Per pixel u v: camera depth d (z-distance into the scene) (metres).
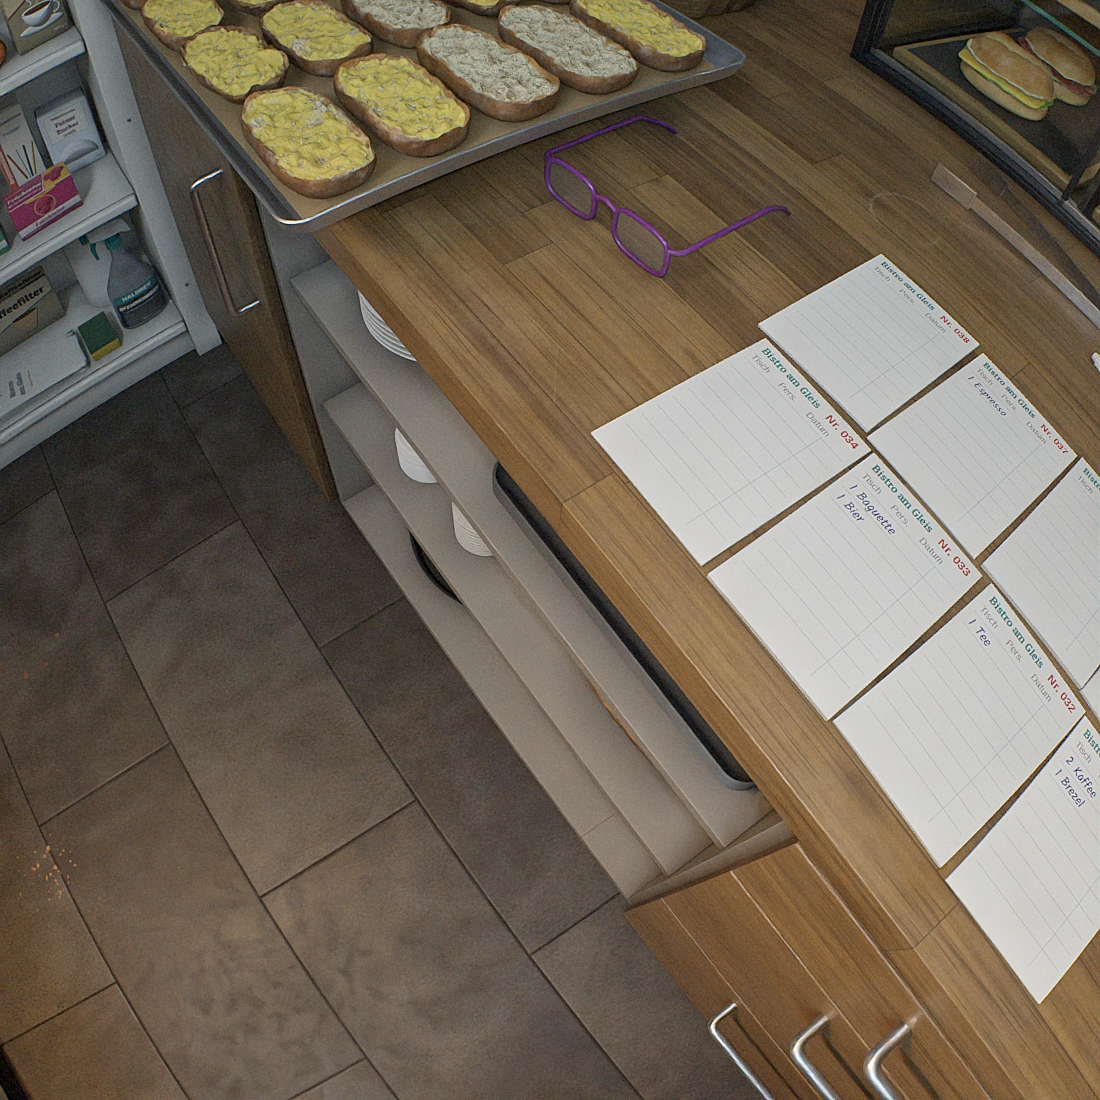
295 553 1.492
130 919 1.204
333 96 0.570
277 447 1.585
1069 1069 0.351
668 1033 1.168
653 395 0.529
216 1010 1.152
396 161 0.533
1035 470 0.518
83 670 1.381
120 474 1.553
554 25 0.595
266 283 0.944
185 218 1.225
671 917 0.877
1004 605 0.473
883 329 0.562
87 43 0.966
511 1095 1.121
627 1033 1.168
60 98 1.190
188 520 1.514
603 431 0.514
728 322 0.559
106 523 1.506
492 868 1.277
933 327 0.567
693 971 0.947
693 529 0.488
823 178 0.638
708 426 0.519
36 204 1.189
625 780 0.965
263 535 1.505
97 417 1.610
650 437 0.513
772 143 0.655
